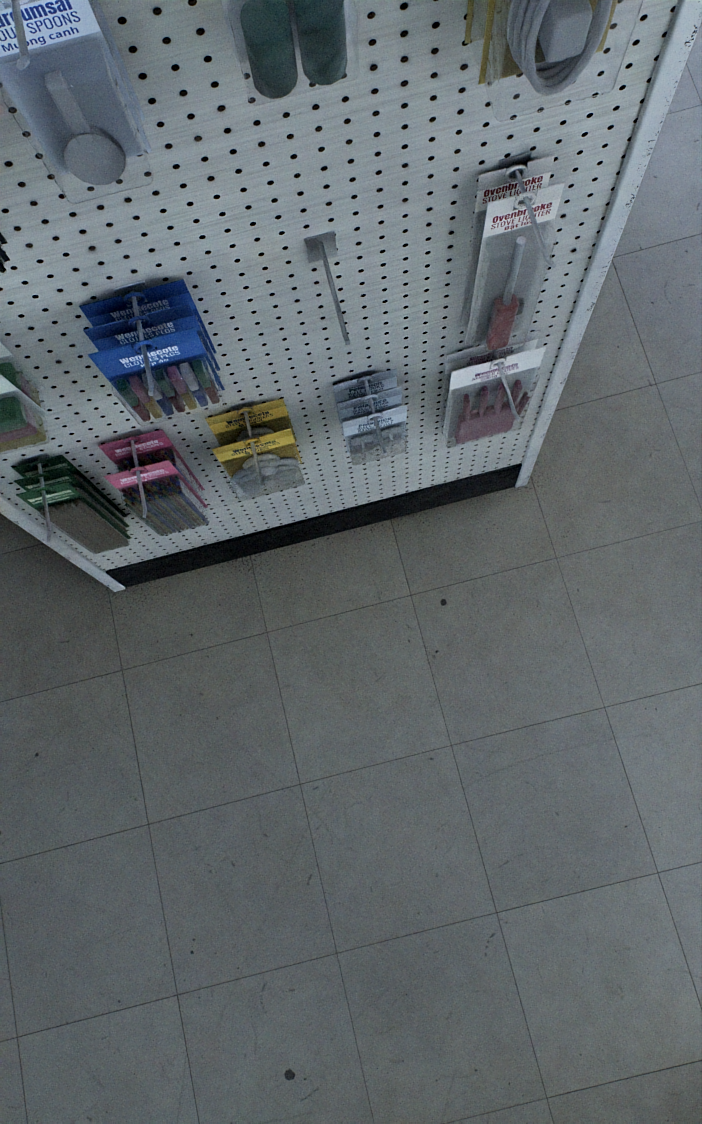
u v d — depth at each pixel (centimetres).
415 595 186.7
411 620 185.5
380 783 178.1
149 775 181.8
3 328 96.1
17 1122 168.3
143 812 180.1
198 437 132.0
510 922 170.3
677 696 178.1
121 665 187.7
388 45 73.0
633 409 193.2
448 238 100.1
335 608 187.3
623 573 184.8
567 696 179.6
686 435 190.9
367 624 186.0
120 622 189.9
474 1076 164.6
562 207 100.0
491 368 126.1
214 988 171.3
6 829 181.3
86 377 109.2
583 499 189.2
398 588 187.4
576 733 177.7
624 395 194.1
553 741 177.7
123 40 66.7
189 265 93.4
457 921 171.0
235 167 81.7
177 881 176.4
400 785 177.7
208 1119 166.0
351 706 182.1
